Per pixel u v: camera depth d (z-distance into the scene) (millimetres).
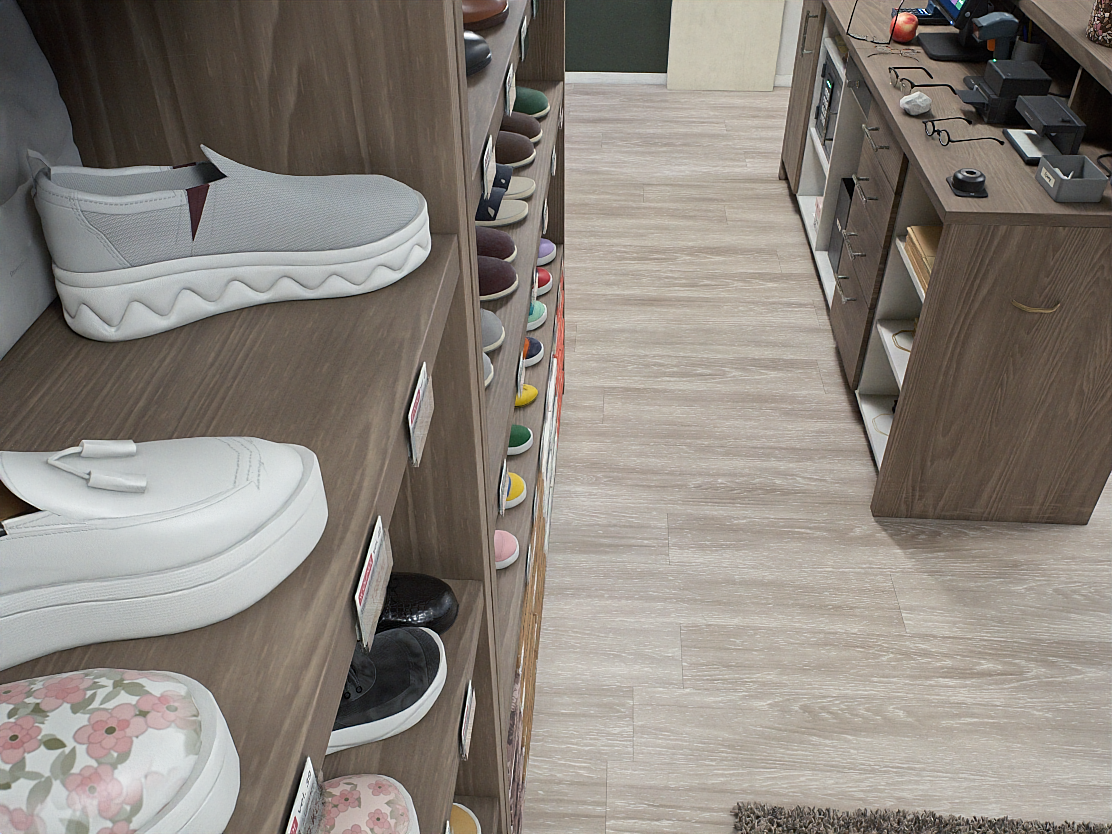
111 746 390
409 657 995
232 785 428
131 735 395
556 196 2699
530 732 2115
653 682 2243
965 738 2124
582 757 2091
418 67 793
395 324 762
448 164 842
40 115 760
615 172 4439
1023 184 2217
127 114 832
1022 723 2153
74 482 484
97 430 660
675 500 2723
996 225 2128
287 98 815
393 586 1080
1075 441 2469
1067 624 2370
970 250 2167
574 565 2531
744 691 2222
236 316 772
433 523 1106
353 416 670
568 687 2233
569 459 2863
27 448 645
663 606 2421
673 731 2141
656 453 2883
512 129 2145
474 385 1008
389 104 813
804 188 3994
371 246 777
